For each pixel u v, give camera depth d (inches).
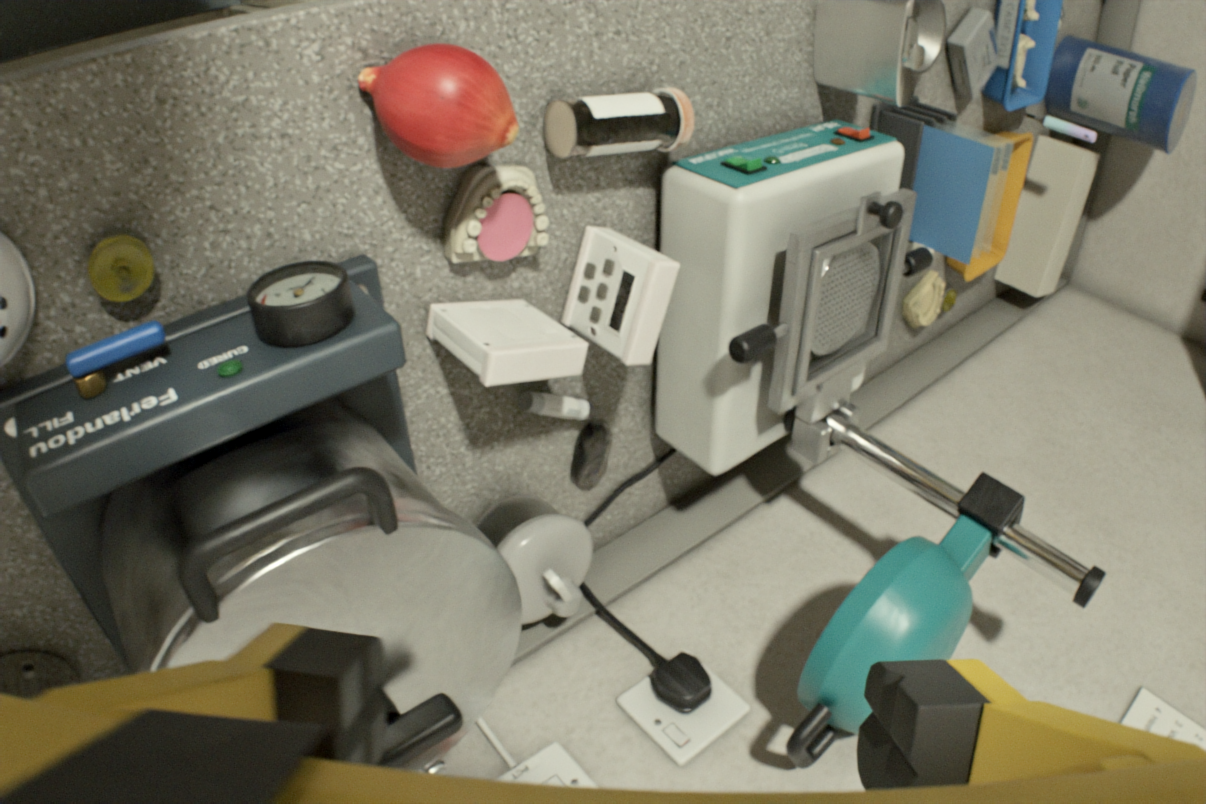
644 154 23.39
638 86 22.00
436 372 22.03
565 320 24.09
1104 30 42.41
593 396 26.94
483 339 19.37
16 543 15.60
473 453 24.43
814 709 20.88
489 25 18.10
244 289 17.14
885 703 3.56
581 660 27.43
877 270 25.90
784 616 28.96
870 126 30.42
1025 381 41.77
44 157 12.89
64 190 13.44
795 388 25.11
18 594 16.07
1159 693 24.75
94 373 13.75
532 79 19.64
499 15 18.13
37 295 13.91
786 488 34.88
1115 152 45.50
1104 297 50.00
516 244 20.95
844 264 24.28
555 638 28.00
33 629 16.68
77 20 36.87
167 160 14.64
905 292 39.26
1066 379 41.93
